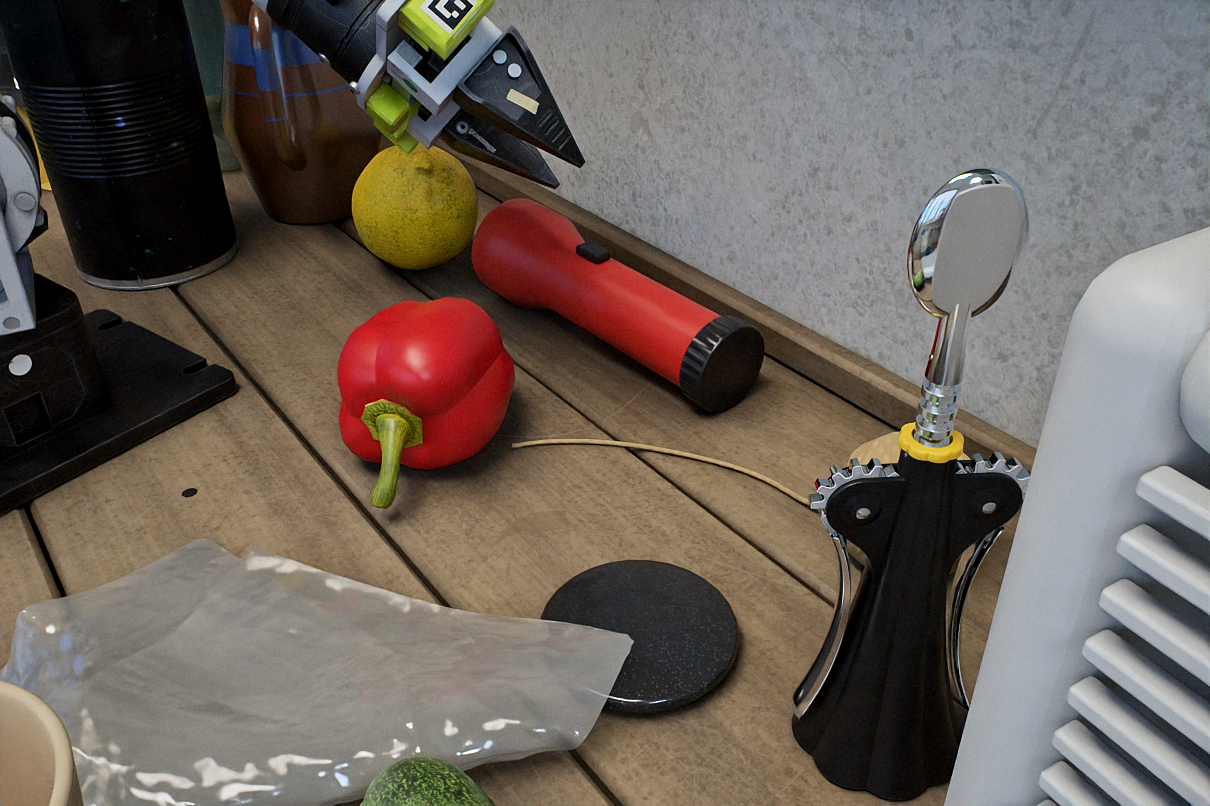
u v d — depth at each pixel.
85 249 0.631
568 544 0.435
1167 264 0.145
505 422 0.512
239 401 0.533
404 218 0.596
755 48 0.513
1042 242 0.419
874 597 0.310
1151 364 0.144
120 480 0.478
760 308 0.560
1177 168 0.366
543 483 0.470
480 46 0.423
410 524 0.448
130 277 0.635
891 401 0.493
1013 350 0.448
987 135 0.423
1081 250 0.406
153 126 0.597
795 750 0.346
